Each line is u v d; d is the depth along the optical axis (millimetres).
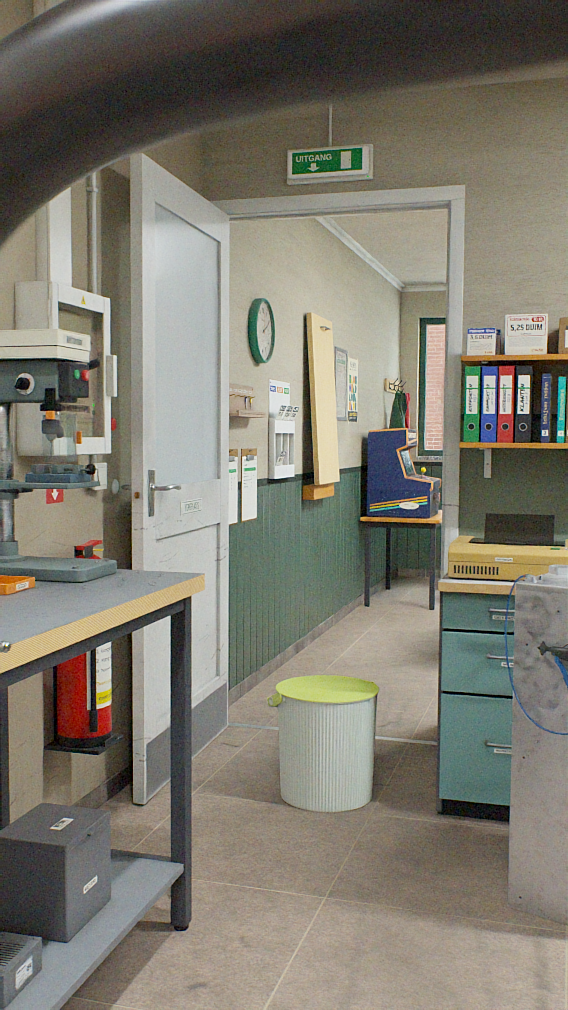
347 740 3131
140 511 3116
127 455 3331
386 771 3538
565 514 3618
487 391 3433
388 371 7932
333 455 5796
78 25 176
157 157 3500
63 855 1979
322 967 2227
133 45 171
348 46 156
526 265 3596
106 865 2152
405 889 2614
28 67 181
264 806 3195
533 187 3571
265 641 4909
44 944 1987
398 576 8520
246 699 4496
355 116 3733
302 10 155
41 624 1710
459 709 3050
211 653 3858
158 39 168
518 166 3580
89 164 194
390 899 2557
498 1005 2082
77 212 2954
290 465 5139
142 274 3060
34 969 1865
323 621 6059
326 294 5907
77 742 2817
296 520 5403
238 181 3879
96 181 3064
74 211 2936
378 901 2546
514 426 3498
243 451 4488
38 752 2821
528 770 2466
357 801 3178
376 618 6533
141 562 3127
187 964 2236
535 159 3562
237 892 2591
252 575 4679
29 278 2706
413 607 6966
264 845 2890
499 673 3008
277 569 5078
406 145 3687
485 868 2745
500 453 3668
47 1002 1783
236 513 4413
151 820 3072
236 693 4468
